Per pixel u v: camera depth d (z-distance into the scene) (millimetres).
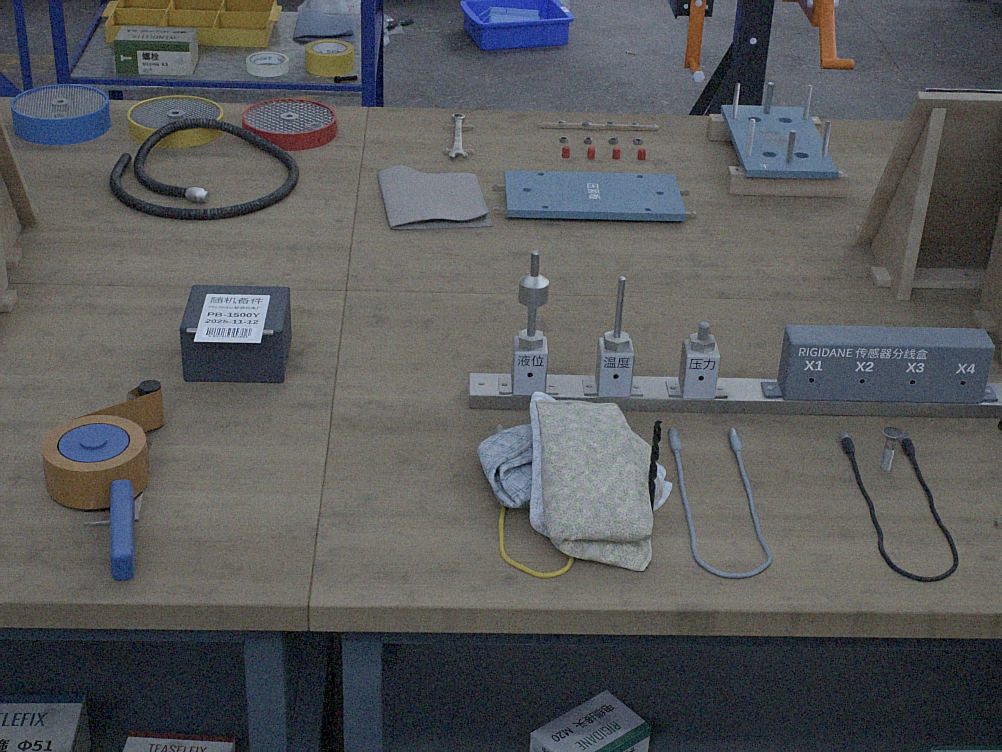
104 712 2242
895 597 1608
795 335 1856
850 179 2492
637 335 2043
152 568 1600
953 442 1858
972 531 1710
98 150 2470
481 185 2417
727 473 1785
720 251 2259
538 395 1773
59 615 1558
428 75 5028
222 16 3865
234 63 3681
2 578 1577
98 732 2208
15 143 2480
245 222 2276
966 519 1728
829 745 2244
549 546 1657
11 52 5052
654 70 5148
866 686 2352
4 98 2635
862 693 2339
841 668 2384
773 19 5633
